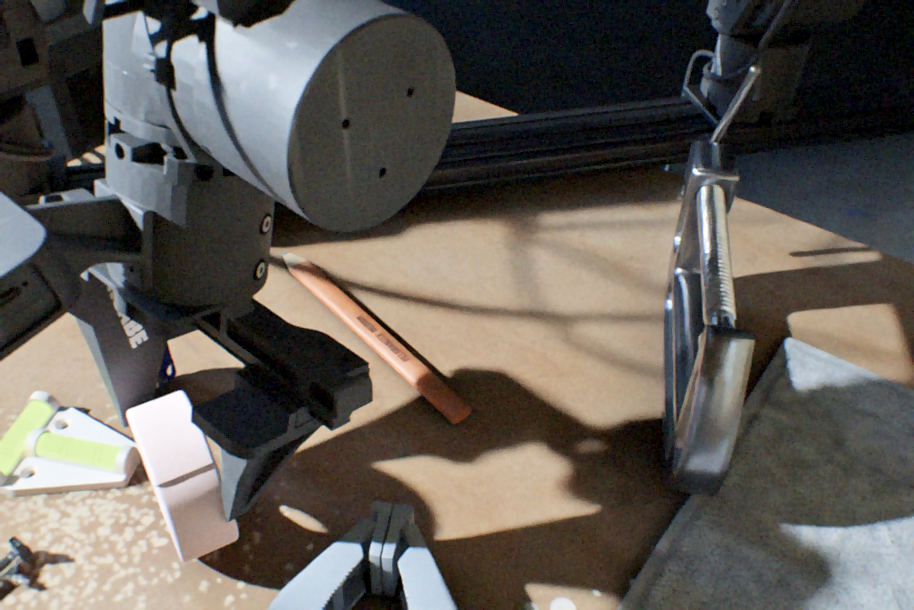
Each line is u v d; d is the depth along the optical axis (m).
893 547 0.389
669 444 0.422
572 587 0.376
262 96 0.215
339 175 0.230
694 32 2.805
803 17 0.551
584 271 0.535
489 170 0.587
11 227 0.250
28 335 0.253
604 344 0.488
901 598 0.371
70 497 0.405
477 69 2.589
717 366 0.350
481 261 0.540
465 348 0.483
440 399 0.446
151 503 0.404
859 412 0.448
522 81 2.539
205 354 0.476
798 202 2.110
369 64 0.219
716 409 0.354
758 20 0.556
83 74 2.520
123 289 0.299
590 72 2.588
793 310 0.512
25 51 0.479
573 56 2.663
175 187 0.275
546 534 0.396
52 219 0.266
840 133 0.646
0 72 0.458
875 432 0.439
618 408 0.453
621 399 0.457
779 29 0.548
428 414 0.447
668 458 0.405
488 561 0.385
